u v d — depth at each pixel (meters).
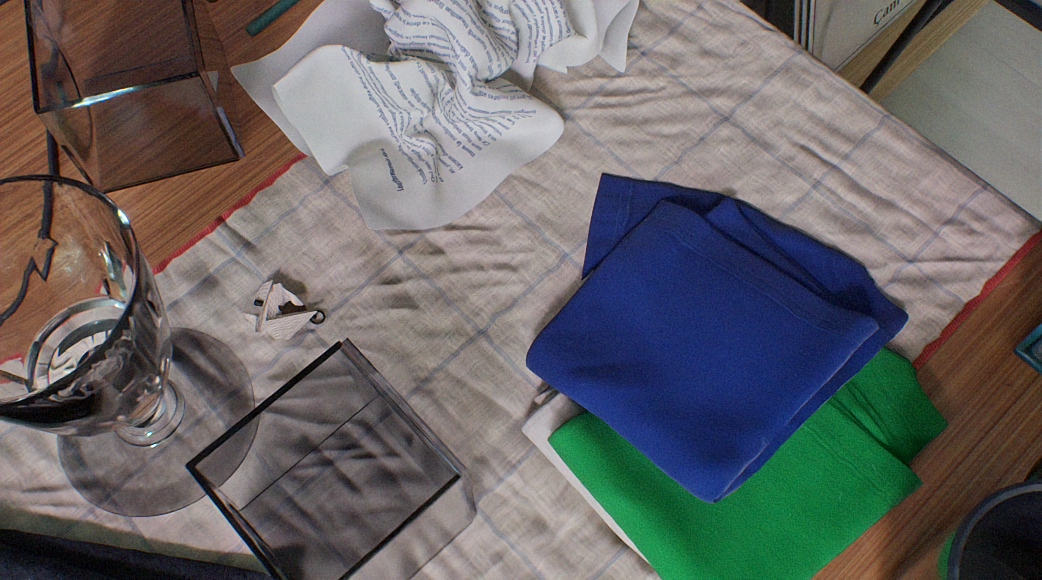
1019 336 0.497
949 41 1.516
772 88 0.562
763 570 0.434
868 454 0.455
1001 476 0.467
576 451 0.450
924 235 0.521
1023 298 0.506
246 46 0.587
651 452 0.446
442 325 0.506
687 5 0.588
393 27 0.524
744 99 0.561
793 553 0.438
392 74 0.508
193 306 0.514
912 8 1.500
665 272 0.494
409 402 0.489
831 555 0.439
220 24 0.594
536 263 0.520
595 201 0.531
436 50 0.527
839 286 0.503
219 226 0.534
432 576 0.453
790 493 0.448
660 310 0.484
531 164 0.546
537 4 0.528
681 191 0.533
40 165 0.555
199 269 0.523
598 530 0.460
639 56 0.575
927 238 0.520
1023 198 1.396
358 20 0.584
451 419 0.485
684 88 0.565
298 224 0.533
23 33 0.595
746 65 0.570
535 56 0.539
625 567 0.453
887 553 0.453
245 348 0.503
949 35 1.482
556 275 0.516
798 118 0.554
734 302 0.482
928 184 0.532
